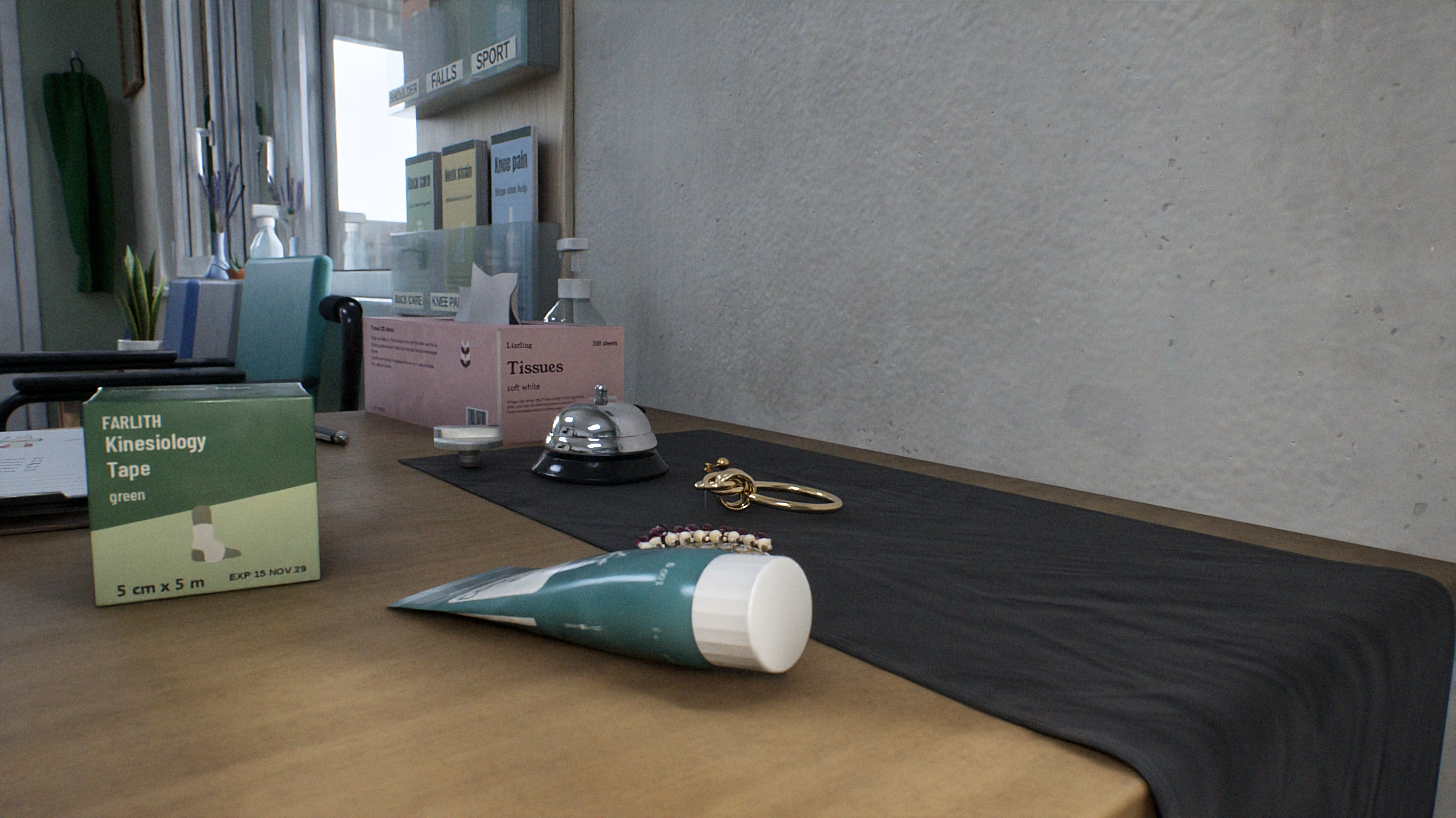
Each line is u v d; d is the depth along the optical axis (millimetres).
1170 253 506
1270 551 423
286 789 206
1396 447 431
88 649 281
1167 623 324
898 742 234
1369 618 330
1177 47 496
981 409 609
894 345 663
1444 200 411
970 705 255
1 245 3322
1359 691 301
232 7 2508
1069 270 553
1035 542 429
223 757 219
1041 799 209
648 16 869
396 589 343
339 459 596
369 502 480
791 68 725
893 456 657
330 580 352
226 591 336
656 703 253
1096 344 543
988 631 312
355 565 371
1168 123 502
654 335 896
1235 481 488
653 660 283
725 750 228
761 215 764
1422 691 350
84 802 199
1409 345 425
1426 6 411
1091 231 541
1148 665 285
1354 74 434
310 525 346
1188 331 501
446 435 565
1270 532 462
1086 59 536
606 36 926
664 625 259
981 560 397
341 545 399
